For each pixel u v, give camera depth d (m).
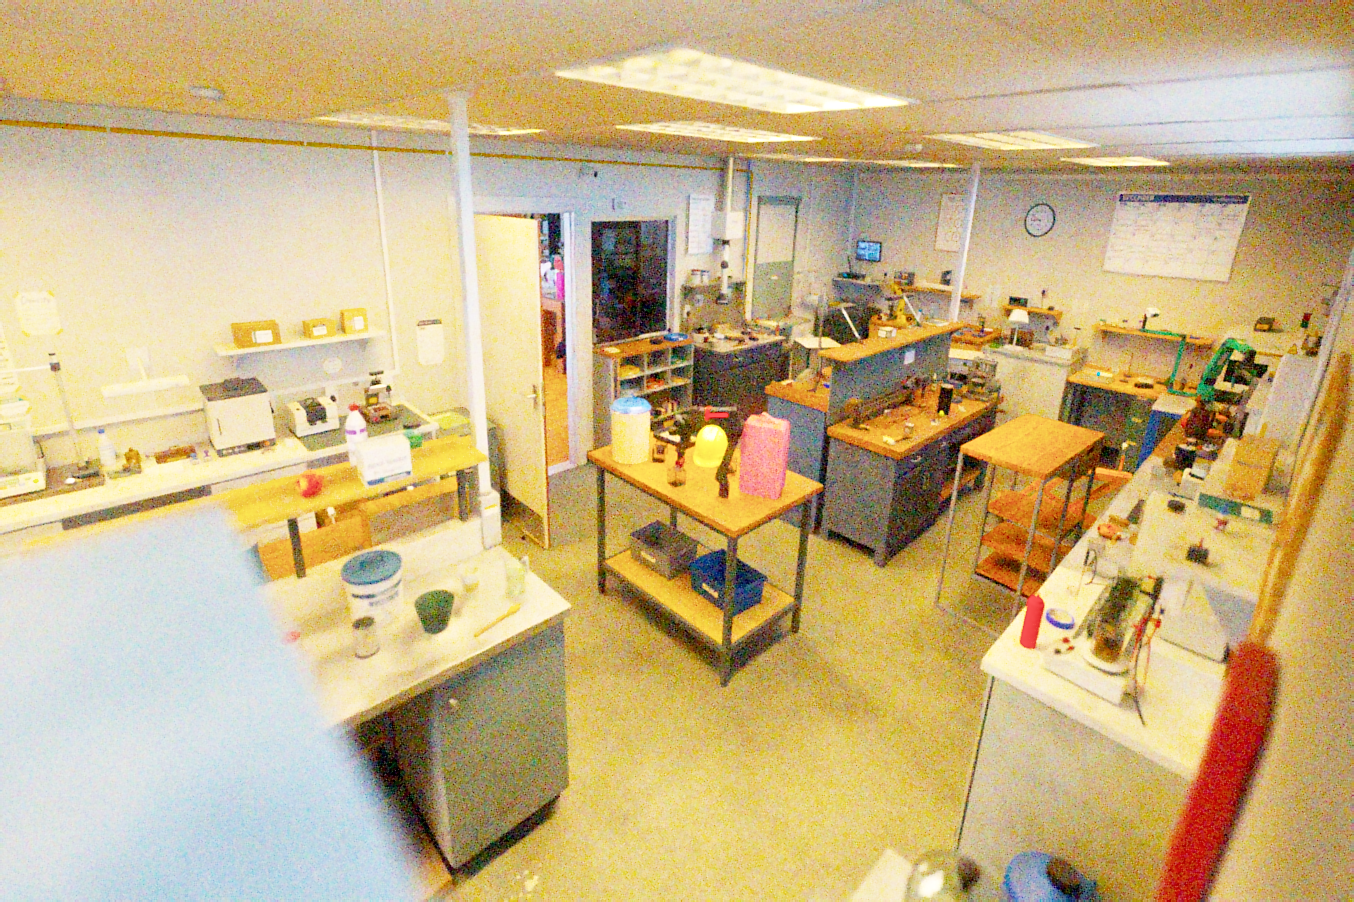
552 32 1.352
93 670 0.302
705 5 1.115
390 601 2.279
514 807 2.515
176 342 3.739
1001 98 2.061
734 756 3.038
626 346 6.096
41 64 2.044
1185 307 6.039
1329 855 0.318
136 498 3.269
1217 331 5.902
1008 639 2.332
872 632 3.932
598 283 5.882
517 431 4.698
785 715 3.287
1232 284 5.770
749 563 4.625
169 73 2.116
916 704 3.382
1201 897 0.752
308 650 2.163
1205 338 5.926
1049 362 6.418
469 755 2.294
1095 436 4.098
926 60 1.510
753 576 3.858
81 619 0.335
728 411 3.299
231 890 0.211
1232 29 1.186
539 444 4.488
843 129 3.220
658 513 5.292
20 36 1.605
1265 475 2.215
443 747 2.204
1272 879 0.437
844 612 4.113
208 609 0.346
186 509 2.011
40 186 3.219
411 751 2.522
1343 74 1.565
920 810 2.795
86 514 3.607
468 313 2.516
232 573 0.378
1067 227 6.626
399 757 2.693
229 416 3.685
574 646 3.733
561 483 5.763
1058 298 6.802
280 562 2.650
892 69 1.630
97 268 3.432
